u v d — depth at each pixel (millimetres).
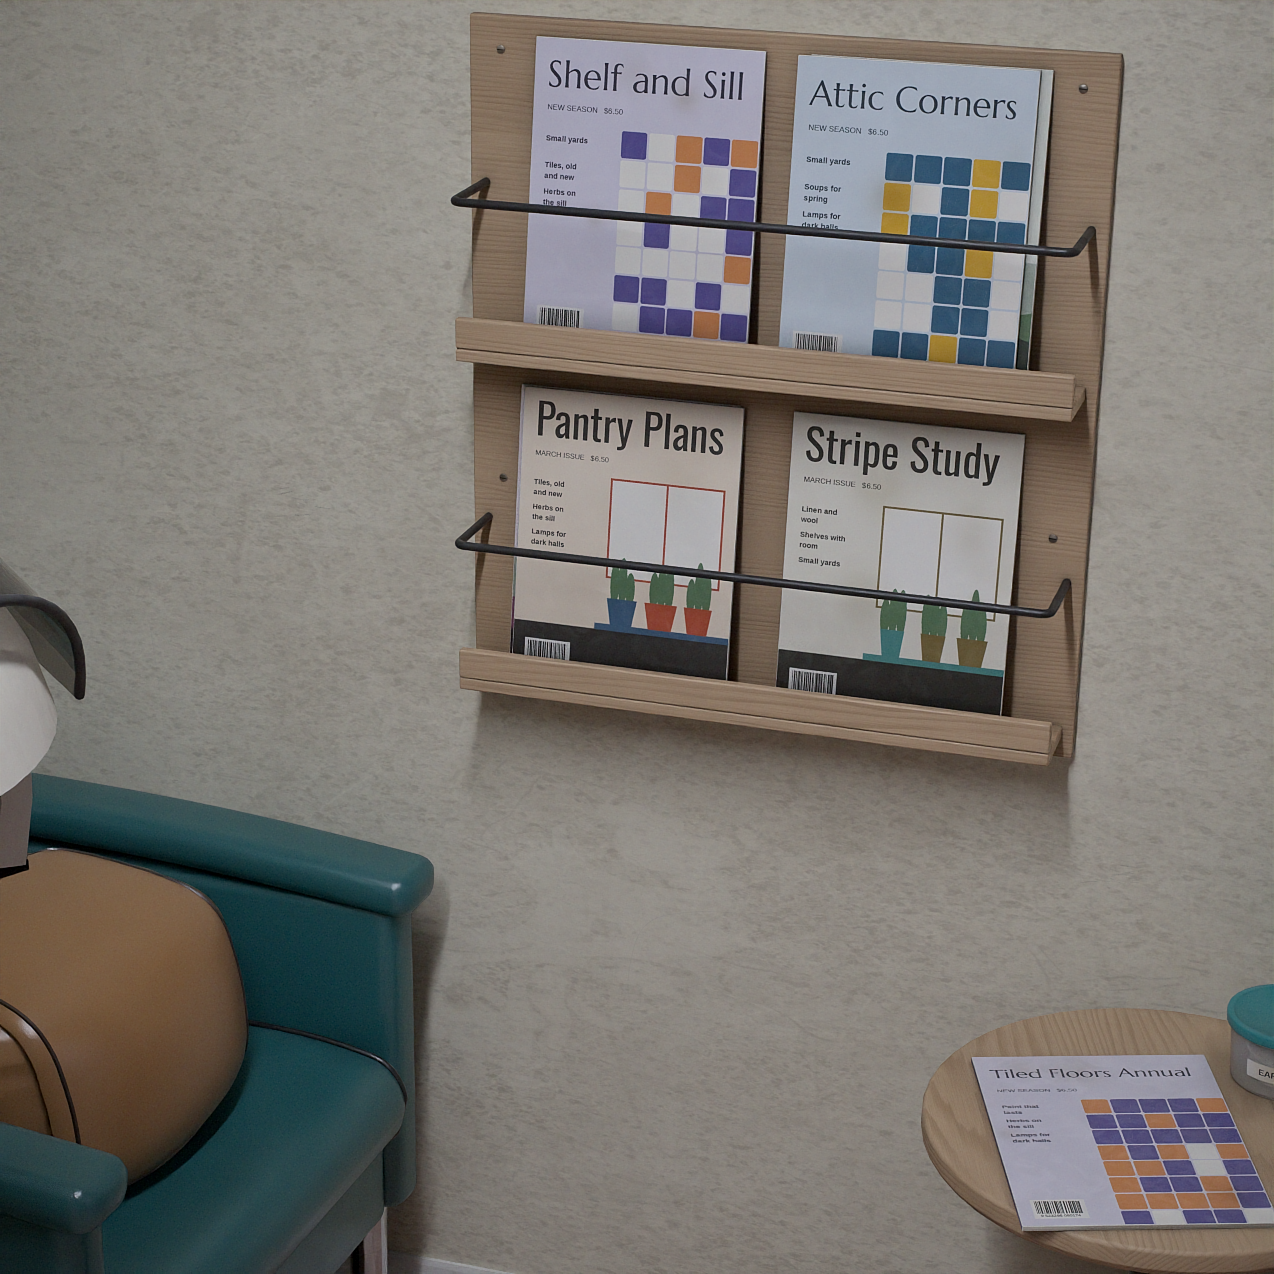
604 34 2572
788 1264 2977
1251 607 2589
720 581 2683
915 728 2634
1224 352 2517
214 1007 2664
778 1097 2912
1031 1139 2486
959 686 2642
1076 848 2720
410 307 2735
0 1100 2503
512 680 2742
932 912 2789
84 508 2919
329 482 2825
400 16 2638
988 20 2480
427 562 2823
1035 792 2713
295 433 2818
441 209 2691
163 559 2912
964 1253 2909
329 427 2804
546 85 2593
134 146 2764
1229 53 2429
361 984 2869
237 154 2734
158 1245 2537
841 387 2543
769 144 2561
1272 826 2654
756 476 2673
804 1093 2901
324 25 2663
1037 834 2727
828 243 2540
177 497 2882
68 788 2958
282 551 2867
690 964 2890
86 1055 2521
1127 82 2463
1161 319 2524
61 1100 2510
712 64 2544
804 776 2780
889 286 2532
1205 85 2444
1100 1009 2712
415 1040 3021
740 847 2827
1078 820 2710
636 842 2860
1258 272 2485
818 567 2658
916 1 2493
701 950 2880
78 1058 2516
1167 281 2511
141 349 2837
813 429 2633
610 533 2705
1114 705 2660
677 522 2683
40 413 2896
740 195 2561
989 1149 2480
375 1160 2898
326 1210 2709
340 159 2704
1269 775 2638
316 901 2857
